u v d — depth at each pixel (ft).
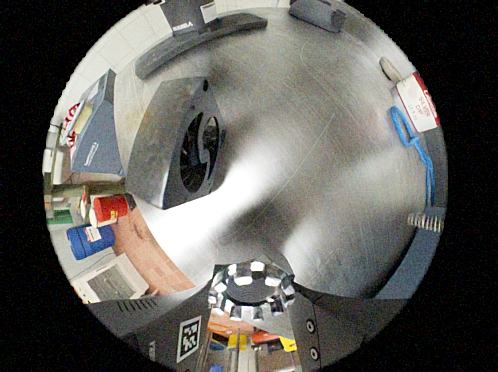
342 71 0.238
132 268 2.875
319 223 0.232
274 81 0.241
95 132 0.634
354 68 0.238
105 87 0.490
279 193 0.235
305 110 0.238
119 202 2.776
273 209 0.234
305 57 0.242
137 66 0.218
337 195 0.232
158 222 0.239
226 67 0.244
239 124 0.239
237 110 0.240
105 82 0.494
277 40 0.246
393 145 0.229
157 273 3.051
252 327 2.911
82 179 1.432
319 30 0.247
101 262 2.060
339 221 0.230
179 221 0.238
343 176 0.232
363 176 0.231
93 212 1.953
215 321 2.952
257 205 0.235
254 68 0.243
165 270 3.046
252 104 0.240
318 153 0.235
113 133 0.904
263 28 0.249
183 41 0.215
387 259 0.217
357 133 0.234
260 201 0.235
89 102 0.434
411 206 0.217
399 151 0.227
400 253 0.212
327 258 0.228
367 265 0.222
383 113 0.232
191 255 0.235
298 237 0.232
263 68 0.242
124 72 0.262
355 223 0.229
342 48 0.242
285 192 0.235
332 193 0.232
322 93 0.238
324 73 0.239
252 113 0.239
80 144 0.496
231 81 0.243
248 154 0.238
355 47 0.241
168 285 3.034
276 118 0.238
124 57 0.638
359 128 0.234
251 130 0.239
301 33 0.246
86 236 1.577
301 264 0.230
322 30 0.247
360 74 0.237
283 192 0.235
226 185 0.237
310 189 0.234
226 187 0.237
